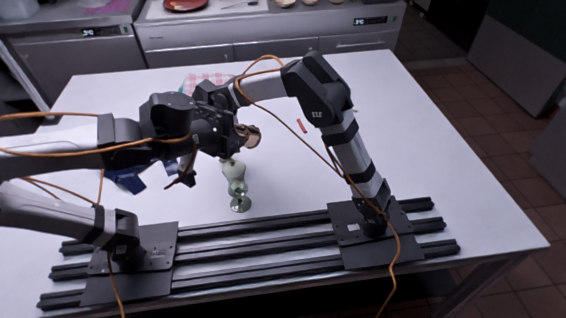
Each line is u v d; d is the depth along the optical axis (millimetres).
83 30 1498
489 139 2096
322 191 918
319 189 923
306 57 579
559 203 1717
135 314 1133
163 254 736
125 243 627
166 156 534
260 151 1044
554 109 2202
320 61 578
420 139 1068
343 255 735
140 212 879
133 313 1135
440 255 760
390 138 1075
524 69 2251
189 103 503
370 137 1081
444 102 2405
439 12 3261
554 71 2034
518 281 1421
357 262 722
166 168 988
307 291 1177
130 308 717
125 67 1663
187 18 1482
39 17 1467
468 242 791
